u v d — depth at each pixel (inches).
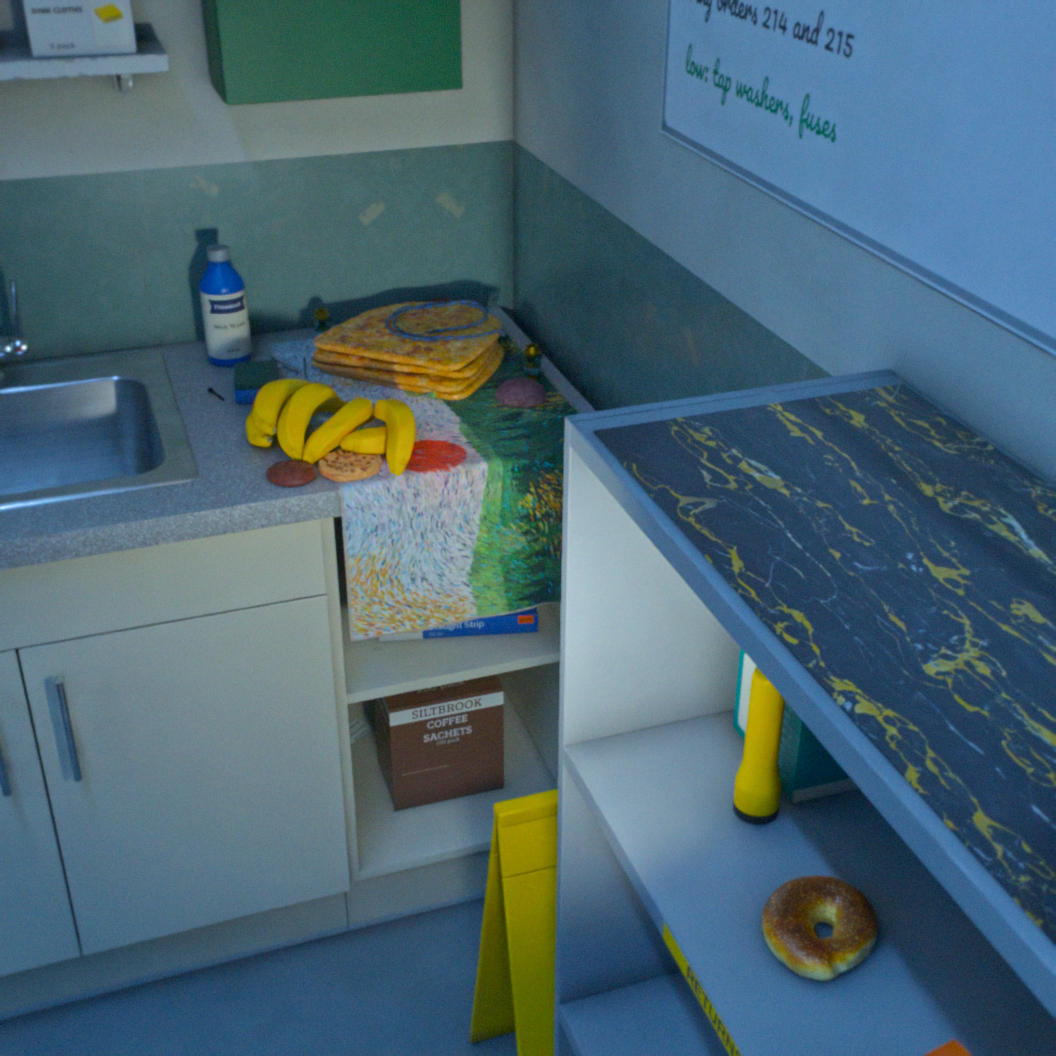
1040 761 32.48
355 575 75.42
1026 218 44.24
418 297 94.74
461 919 94.56
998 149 45.01
